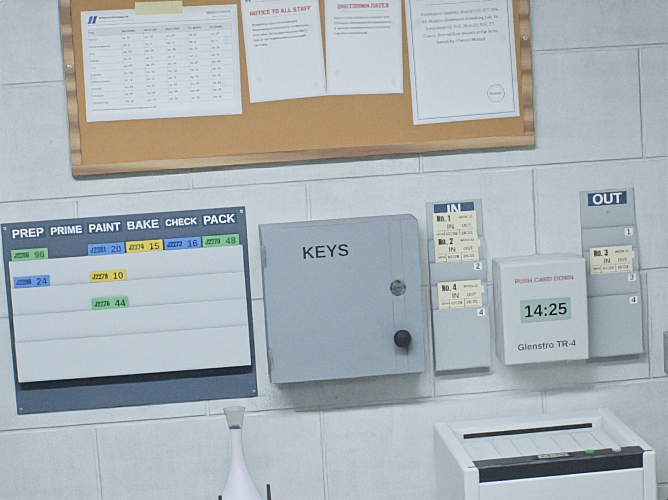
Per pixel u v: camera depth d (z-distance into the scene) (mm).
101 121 3247
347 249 3254
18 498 3340
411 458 3415
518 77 3321
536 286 3296
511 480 3066
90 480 3351
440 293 3350
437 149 3315
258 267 3329
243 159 3278
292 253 3244
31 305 3275
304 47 3268
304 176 3315
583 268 3302
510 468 3062
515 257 3363
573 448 3246
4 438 3321
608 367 3433
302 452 3389
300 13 3258
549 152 3360
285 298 3254
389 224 3256
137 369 3301
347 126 3299
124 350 3293
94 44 3225
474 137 3328
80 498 3354
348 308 3270
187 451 3364
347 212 3333
